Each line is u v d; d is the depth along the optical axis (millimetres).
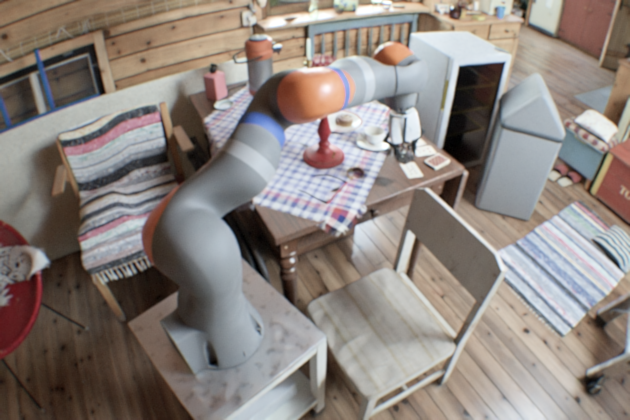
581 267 2055
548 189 2599
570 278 1999
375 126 1606
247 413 1204
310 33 2574
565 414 1426
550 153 2008
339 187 1408
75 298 1877
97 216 1568
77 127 1616
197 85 2069
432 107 2419
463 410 1497
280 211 1315
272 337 1075
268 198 1362
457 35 2432
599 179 2437
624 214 2311
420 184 1429
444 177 1478
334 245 2208
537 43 5228
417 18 2973
